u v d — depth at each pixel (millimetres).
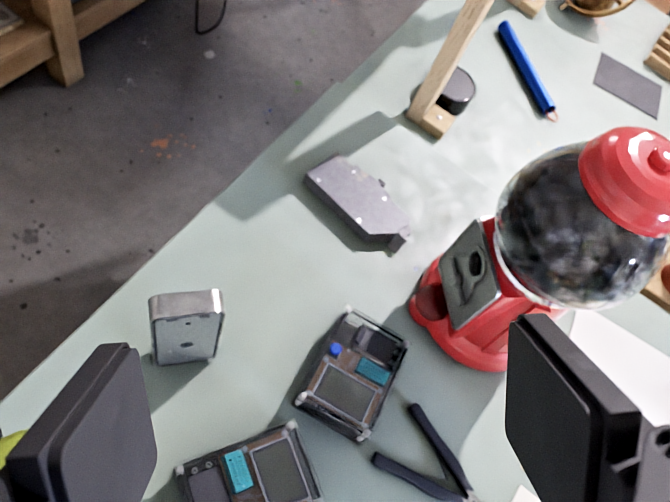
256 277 567
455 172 711
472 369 585
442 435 543
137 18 1851
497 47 933
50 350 1301
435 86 733
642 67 1025
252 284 562
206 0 1979
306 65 1964
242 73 1864
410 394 553
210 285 550
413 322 592
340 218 628
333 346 522
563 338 105
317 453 503
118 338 502
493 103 864
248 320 543
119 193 1536
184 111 1726
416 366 569
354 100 722
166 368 501
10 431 446
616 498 81
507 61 923
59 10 1441
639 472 73
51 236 1428
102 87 1685
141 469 115
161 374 498
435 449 529
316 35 2050
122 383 107
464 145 803
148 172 1592
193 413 490
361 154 682
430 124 781
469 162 790
